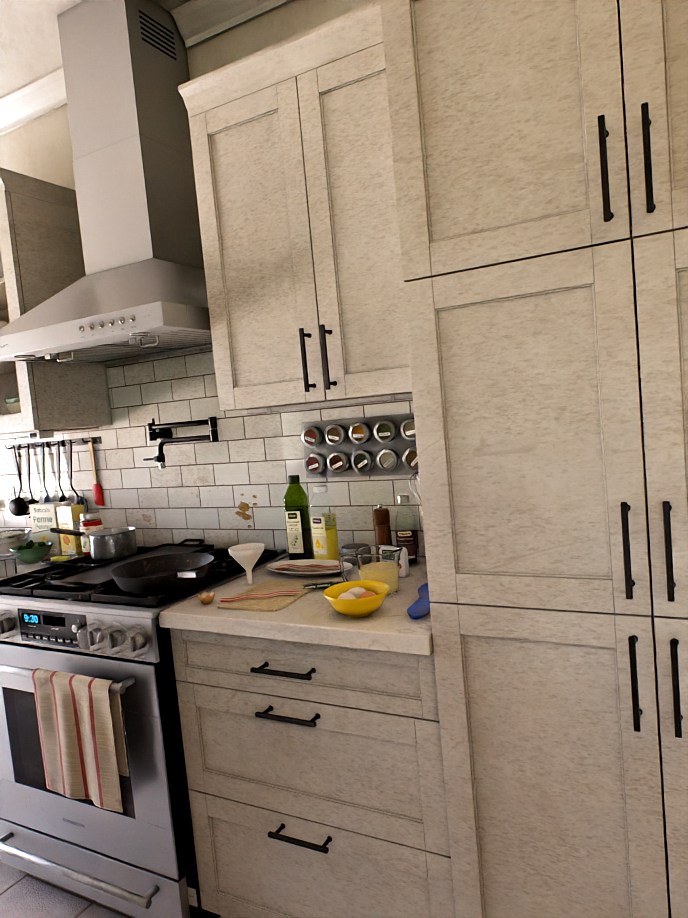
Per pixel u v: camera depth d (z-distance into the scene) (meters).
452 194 1.165
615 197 1.034
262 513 2.196
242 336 1.758
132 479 2.470
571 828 1.189
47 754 1.723
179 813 1.666
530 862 1.234
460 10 1.124
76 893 1.944
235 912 1.635
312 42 1.540
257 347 1.738
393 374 1.551
